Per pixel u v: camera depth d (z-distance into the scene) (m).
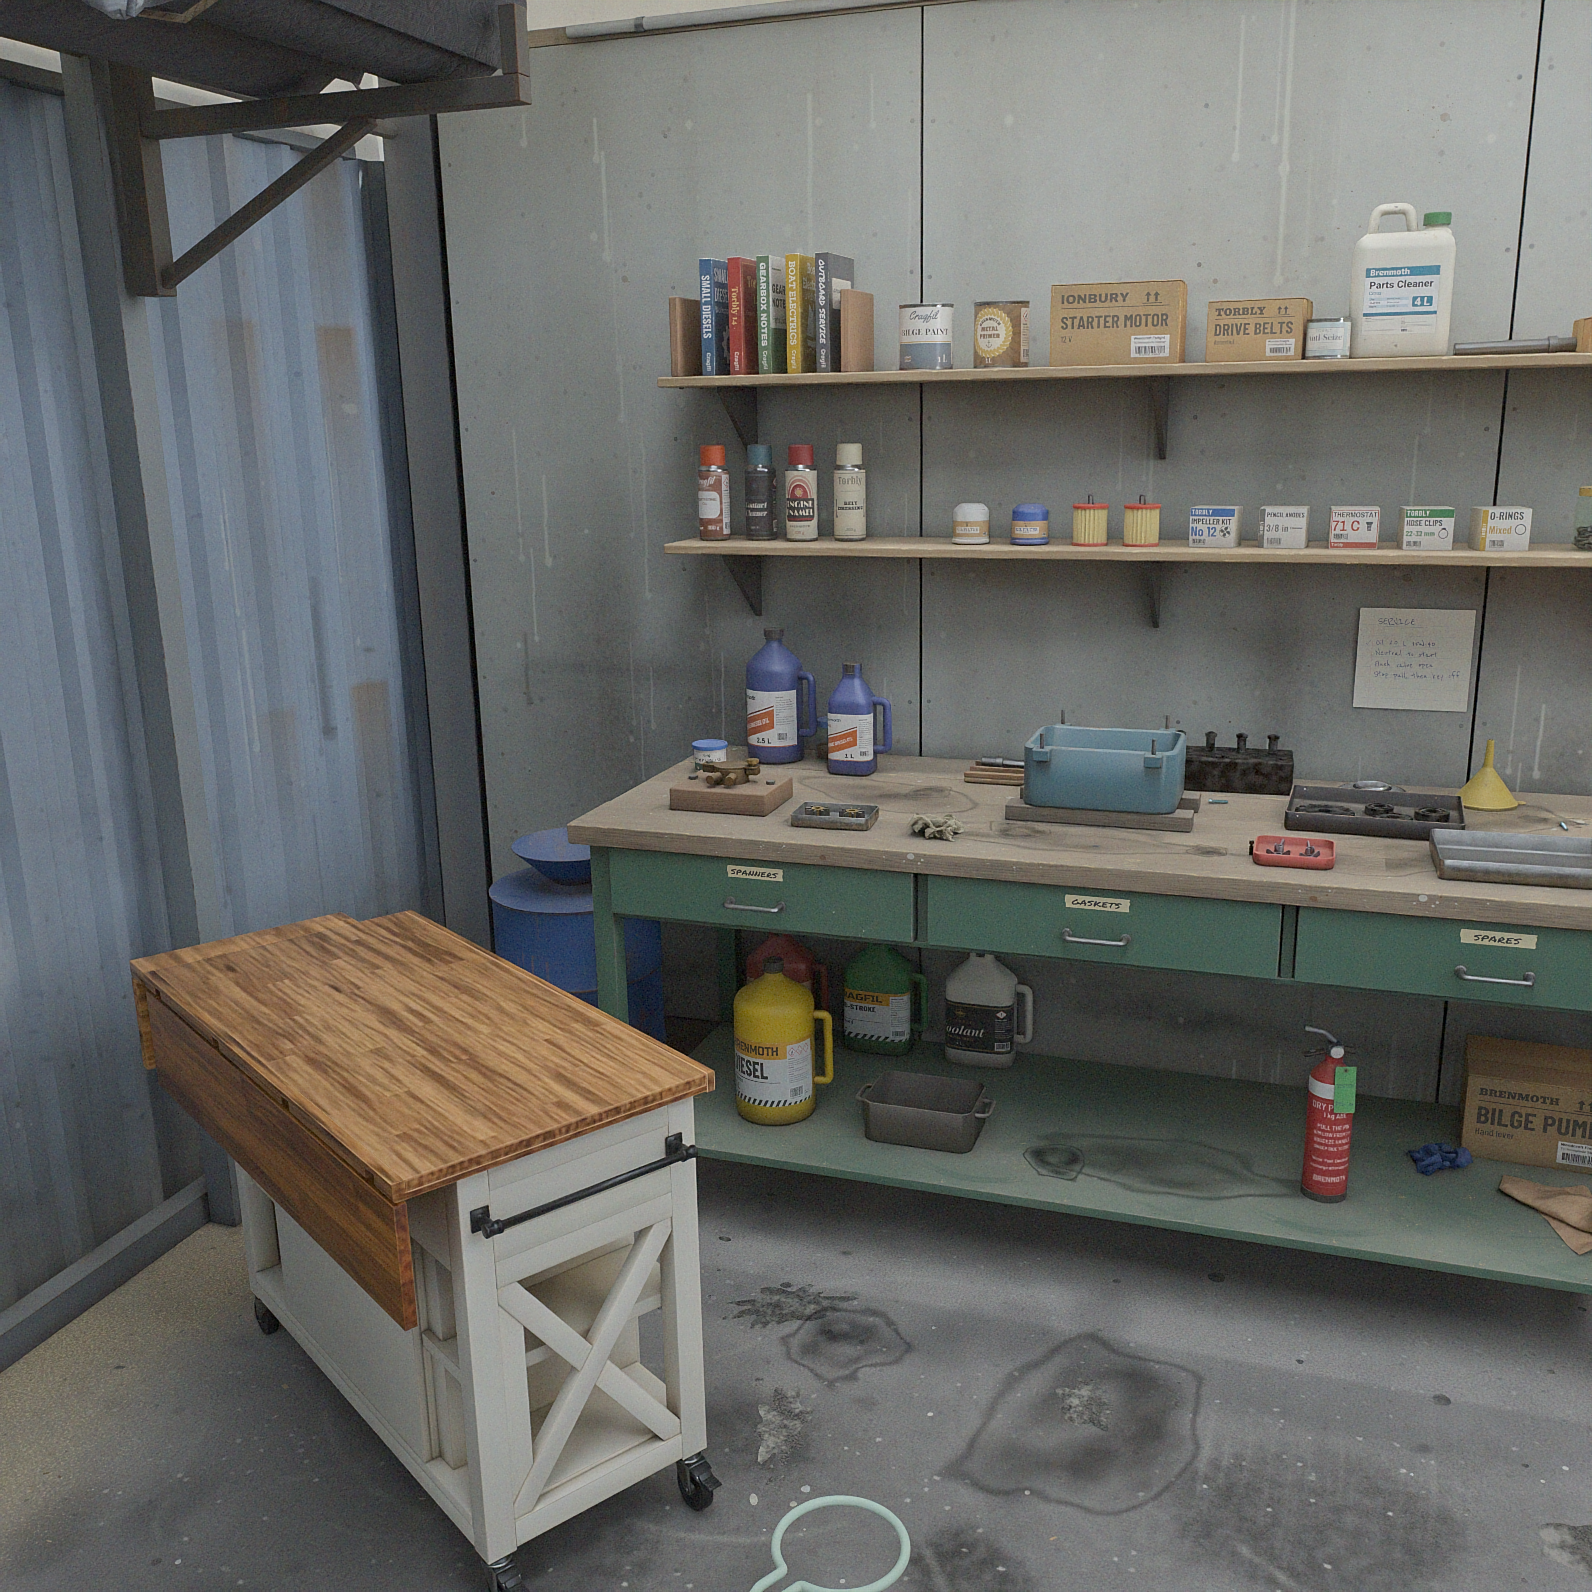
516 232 3.415
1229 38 2.846
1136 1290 2.887
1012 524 3.035
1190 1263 2.973
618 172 3.302
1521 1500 2.321
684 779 3.018
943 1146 2.968
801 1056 3.070
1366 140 2.812
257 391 3.249
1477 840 2.593
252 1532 2.307
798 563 3.384
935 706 3.360
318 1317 2.496
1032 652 3.257
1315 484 2.987
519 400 3.514
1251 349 2.775
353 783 3.720
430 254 3.513
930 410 3.203
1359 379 2.914
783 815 2.909
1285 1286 2.890
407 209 3.505
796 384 3.079
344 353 3.549
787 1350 2.725
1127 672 3.200
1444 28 2.728
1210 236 2.940
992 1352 2.708
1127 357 2.846
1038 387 3.118
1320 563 2.785
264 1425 2.551
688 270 3.303
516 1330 2.065
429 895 4.073
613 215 3.329
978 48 2.997
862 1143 3.014
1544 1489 2.344
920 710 3.614
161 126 2.605
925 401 3.202
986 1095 3.212
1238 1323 2.778
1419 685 3.010
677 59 3.199
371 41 2.240
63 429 2.801
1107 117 2.949
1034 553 2.953
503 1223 1.964
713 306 3.091
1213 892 2.499
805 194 3.179
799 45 3.109
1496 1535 2.251
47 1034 2.830
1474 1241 2.624
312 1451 2.485
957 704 3.342
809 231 3.195
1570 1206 2.677
